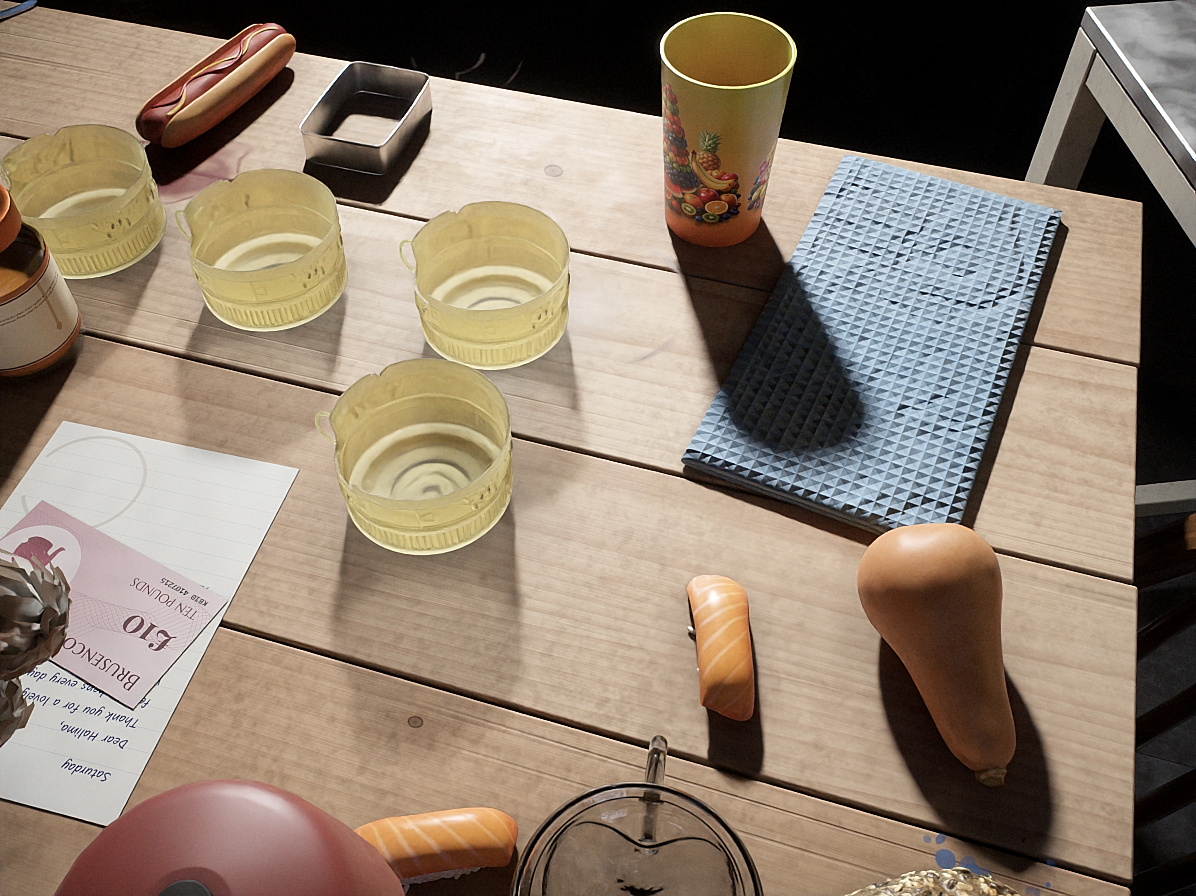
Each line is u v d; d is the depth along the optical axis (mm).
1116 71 831
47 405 672
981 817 514
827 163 807
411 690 556
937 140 2040
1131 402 667
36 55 900
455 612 583
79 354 698
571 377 683
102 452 649
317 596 589
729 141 681
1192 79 803
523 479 635
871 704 549
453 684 558
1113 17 853
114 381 684
